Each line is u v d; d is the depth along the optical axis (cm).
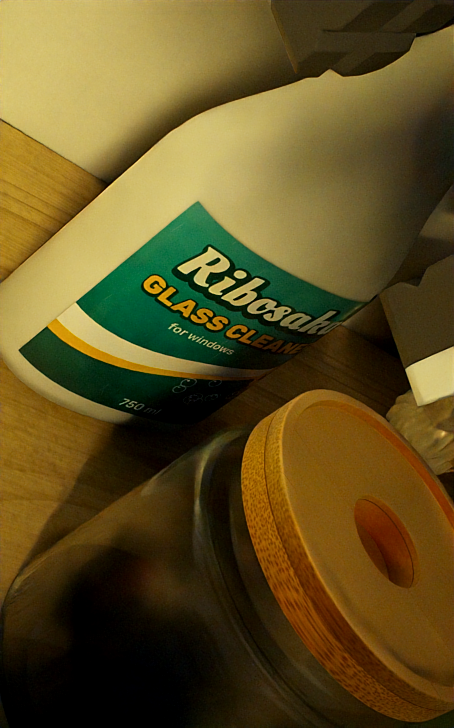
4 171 44.8
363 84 32.8
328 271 36.0
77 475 38.1
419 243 58.2
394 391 62.5
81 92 46.8
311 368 56.2
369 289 38.1
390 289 13.0
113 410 39.7
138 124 48.7
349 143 32.8
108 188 35.9
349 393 58.0
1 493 34.9
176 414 41.3
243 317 36.7
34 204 45.1
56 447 38.1
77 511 37.2
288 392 52.9
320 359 57.5
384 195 34.6
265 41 46.3
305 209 33.7
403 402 49.8
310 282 36.2
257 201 33.1
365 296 38.5
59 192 47.1
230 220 33.4
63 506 36.8
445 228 57.6
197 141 33.5
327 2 12.8
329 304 37.6
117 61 45.9
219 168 33.0
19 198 44.5
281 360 40.5
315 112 32.8
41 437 37.8
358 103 32.7
